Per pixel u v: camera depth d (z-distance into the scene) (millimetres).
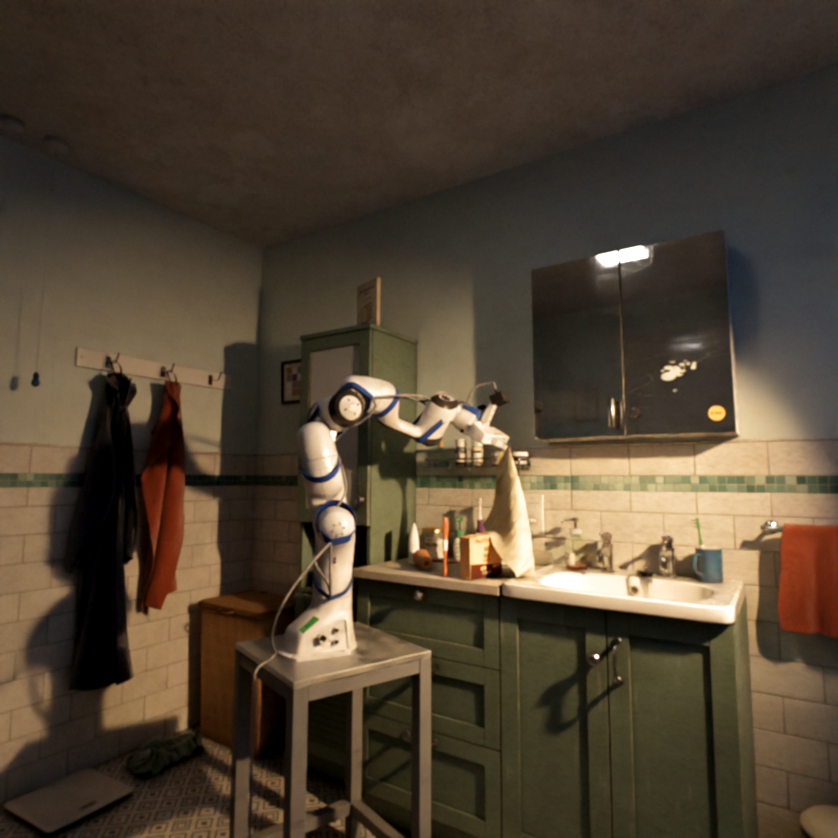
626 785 1405
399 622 1840
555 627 1553
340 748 2051
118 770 2157
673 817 1347
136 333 2452
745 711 1437
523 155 2182
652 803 1375
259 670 1443
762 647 1637
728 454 1736
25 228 2106
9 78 1755
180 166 2265
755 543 1673
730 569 1703
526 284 2185
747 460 1706
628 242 1980
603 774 1438
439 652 1738
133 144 2113
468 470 2238
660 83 1774
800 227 1693
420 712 1484
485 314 2273
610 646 1460
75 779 2043
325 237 2828
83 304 2269
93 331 2297
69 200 2246
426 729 1491
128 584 2347
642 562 1844
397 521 2237
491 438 1841
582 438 1877
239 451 2878
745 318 1753
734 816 1272
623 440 1924
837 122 1665
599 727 1455
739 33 1568
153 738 2233
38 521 2078
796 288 1684
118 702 2280
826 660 1551
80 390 2240
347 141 2095
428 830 1466
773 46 1614
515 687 1592
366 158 2208
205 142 2102
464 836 1685
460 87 1801
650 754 1389
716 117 1856
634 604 1414
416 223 2515
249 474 2913
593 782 1449
